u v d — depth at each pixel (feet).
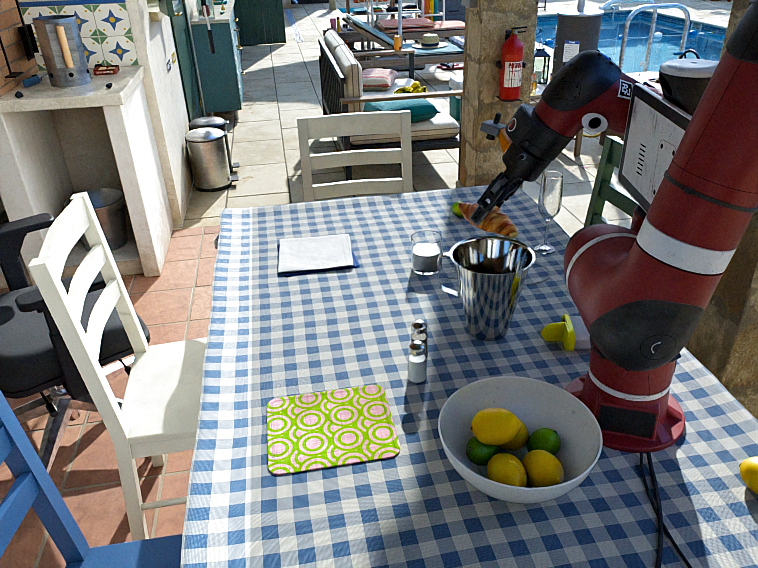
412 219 6.271
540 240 5.785
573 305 4.805
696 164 2.263
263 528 3.104
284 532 3.081
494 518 3.119
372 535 3.052
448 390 3.976
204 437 3.632
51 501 3.825
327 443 3.586
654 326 2.518
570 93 3.253
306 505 3.220
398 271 5.346
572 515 3.123
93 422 7.454
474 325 4.372
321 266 5.404
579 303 2.917
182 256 11.142
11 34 9.579
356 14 36.004
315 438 3.623
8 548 5.958
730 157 2.182
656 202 2.437
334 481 3.353
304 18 38.815
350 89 12.752
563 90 3.274
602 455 3.464
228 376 4.148
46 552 5.913
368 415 3.780
